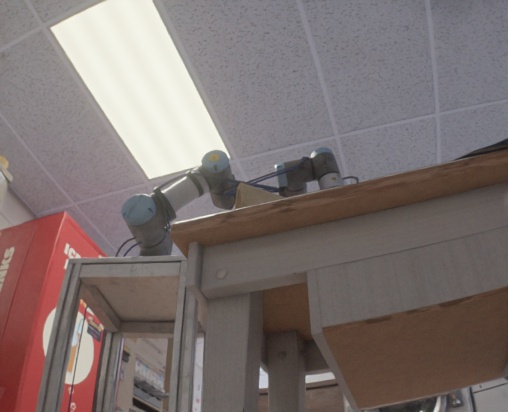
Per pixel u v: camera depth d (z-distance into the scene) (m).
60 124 2.388
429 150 2.563
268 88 2.246
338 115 2.380
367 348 0.724
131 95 2.266
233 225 0.809
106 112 2.345
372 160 2.633
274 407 1.025
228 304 0.801
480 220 0.690
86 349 2.226
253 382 0.728
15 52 2.006
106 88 2.224
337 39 2.020
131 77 2.179
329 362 0.769
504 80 2.141
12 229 2.420
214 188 1.198
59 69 2.115
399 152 2.580
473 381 0.957
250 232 0.825
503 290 0.599
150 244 1.139
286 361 1.093
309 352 1.176
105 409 1.036
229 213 0.822
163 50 2.066
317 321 0.681
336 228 0.784
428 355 0.774
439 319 0.650
